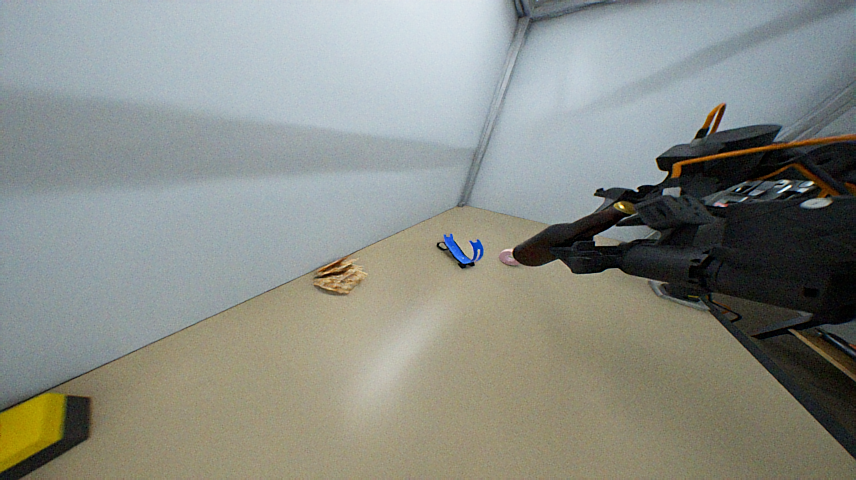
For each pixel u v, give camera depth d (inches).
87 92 6.50
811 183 61.88
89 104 6.62
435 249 25.15
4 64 5.43
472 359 12.15
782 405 11.08
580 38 24.45
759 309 51.91
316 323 13.66
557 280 20.83
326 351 11.90
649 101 24.01
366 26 12.02
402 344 12.71
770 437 9.67
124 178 7.92
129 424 8.36
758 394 11.54
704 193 10.43
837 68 17.34
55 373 9.13
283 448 8.06
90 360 9.84
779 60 18.53
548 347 13.34
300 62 10.42
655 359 13.13
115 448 7.71
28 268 7.26
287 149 12.02
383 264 21.06
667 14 20.45
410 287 17.95
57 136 6.48
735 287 5.85
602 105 26.36
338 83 12.40
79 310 8.74
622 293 19.60
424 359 11.92
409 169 23.29
